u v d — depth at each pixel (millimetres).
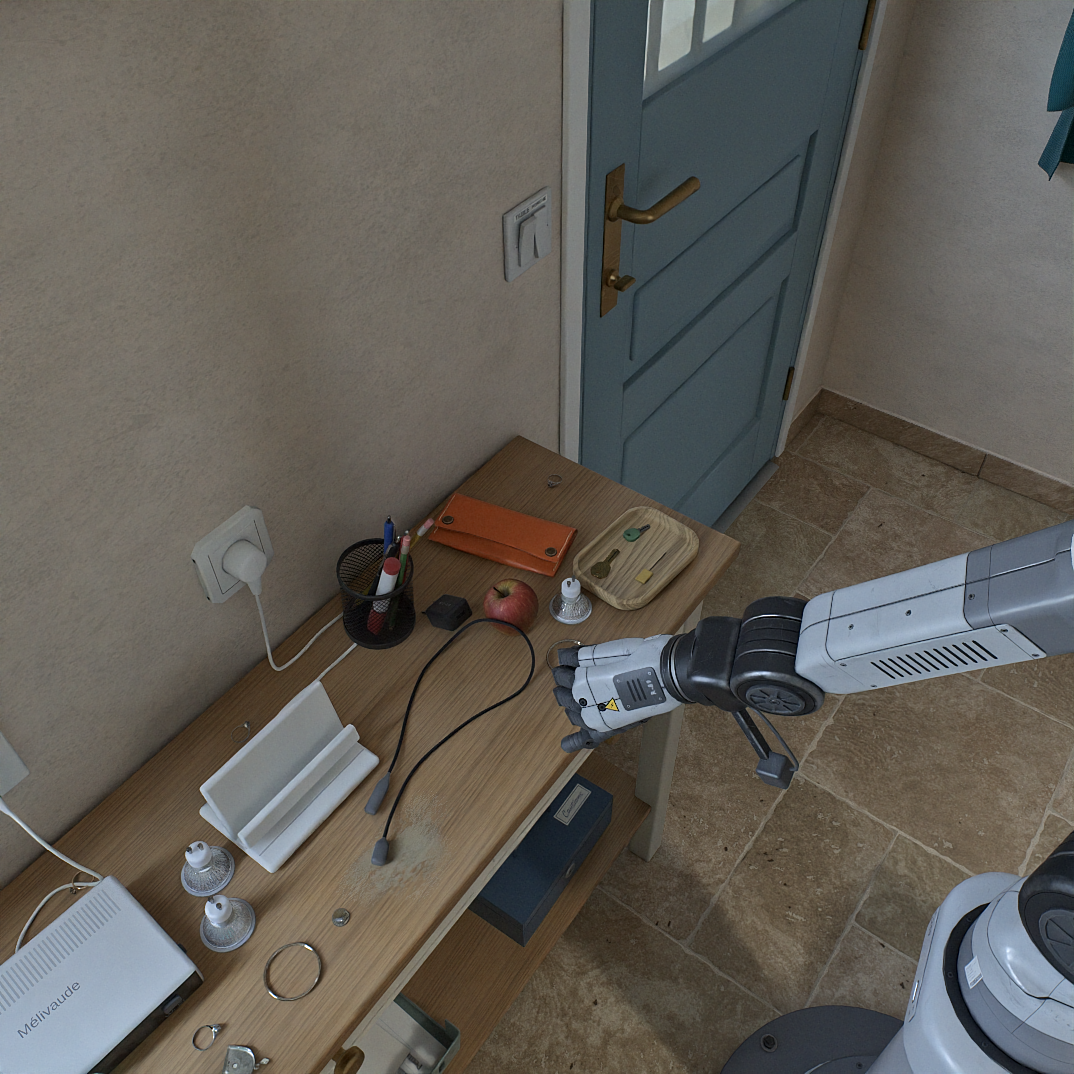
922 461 2520
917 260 2244
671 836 1836
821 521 2381
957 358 2329
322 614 1152
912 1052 906
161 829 971
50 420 765
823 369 2565
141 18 686
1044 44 1844
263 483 996
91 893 889
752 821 1854
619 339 1514
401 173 964
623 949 1696
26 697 867
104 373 787
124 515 867
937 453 2504
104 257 742
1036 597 590
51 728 907
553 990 1652
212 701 1084
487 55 991
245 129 795
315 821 960
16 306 703
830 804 1875
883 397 2516
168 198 765
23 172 666
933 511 2400
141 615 938
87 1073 792
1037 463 2366
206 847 911
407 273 1037
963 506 2411
